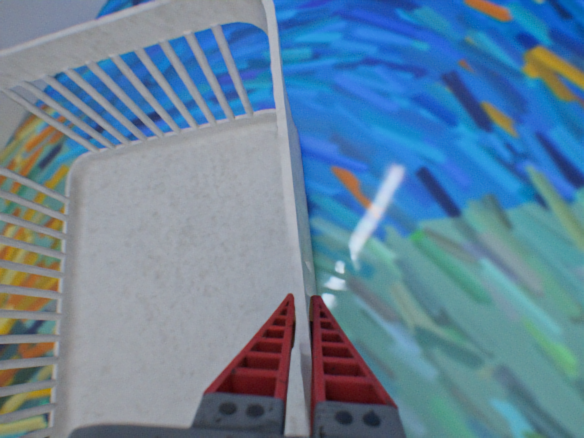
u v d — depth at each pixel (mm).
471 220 244
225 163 296
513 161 247
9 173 267
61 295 284
